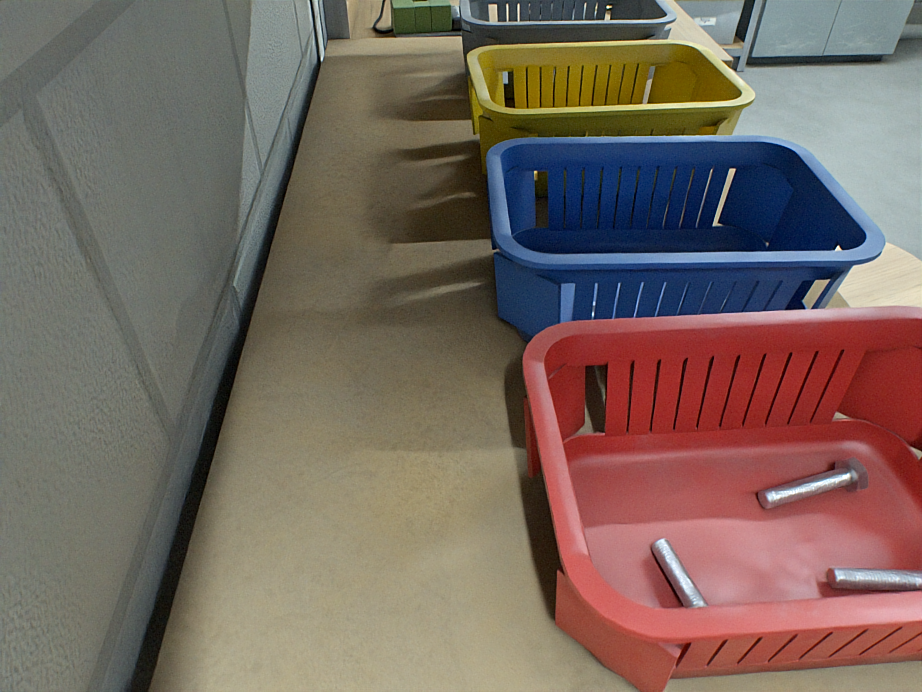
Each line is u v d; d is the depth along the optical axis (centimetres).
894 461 38.1
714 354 35.5
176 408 38.2
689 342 34.9
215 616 32.5
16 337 23.7
